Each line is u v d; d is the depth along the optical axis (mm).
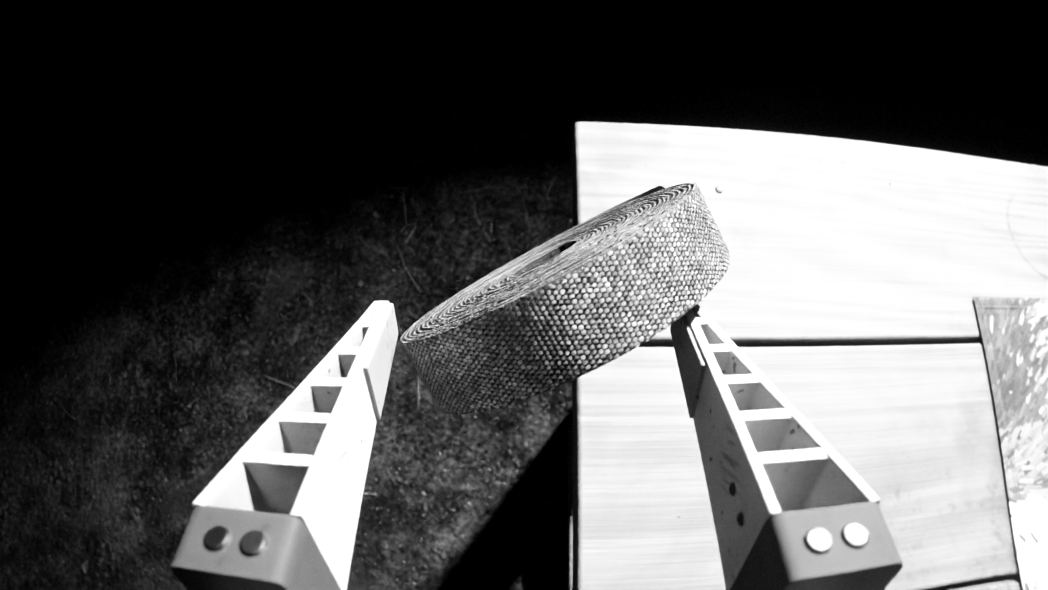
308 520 87
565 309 116
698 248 126
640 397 309
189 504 1022
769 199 354
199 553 77
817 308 328
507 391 123
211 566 76
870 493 85
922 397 307
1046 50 1524
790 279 334
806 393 309
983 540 273
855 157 368
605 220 169
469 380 127
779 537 80
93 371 1117
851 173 363
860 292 331
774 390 111
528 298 116
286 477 97
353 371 119
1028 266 339
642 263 118
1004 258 341
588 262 115
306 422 105
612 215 173
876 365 314
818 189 358
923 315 326
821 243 343
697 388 125
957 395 306
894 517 282
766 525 84
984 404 304
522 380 121
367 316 139
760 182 359
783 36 1469
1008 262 340
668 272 120
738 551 96
